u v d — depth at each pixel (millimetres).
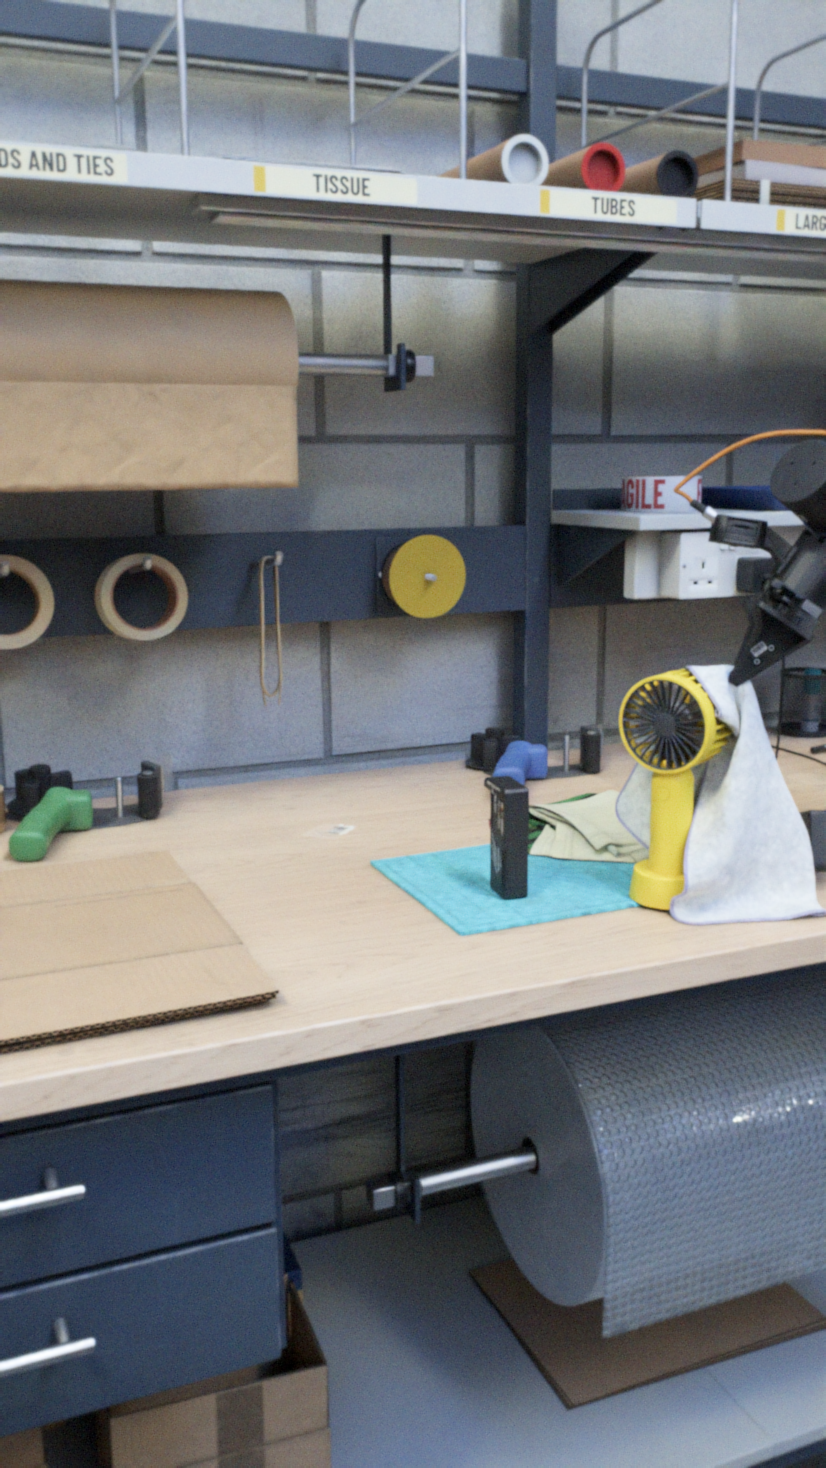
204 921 1153
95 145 1219
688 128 1874
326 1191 1970
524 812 1218
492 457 1847
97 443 1305
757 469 2030
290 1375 1318
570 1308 1707
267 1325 1055
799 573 1160
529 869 1327
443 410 1806
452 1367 1614
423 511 1822
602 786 1680
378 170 1326
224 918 1203
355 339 1737
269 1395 1315
